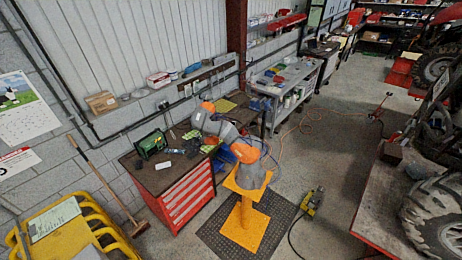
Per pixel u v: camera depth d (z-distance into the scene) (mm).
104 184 1751
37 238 1315
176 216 1983
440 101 1053
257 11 2913
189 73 2238
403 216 1136
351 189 2537
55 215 1439
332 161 2914
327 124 3606
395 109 3909
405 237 1291
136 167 1755
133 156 1898
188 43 2205
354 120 3673
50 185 1523
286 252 1996
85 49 1506
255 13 2896
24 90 1197
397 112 3827
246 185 1539
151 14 1775
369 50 6609
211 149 1936
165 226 2244
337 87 4706
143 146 1753
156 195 1556
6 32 1056
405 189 1567
